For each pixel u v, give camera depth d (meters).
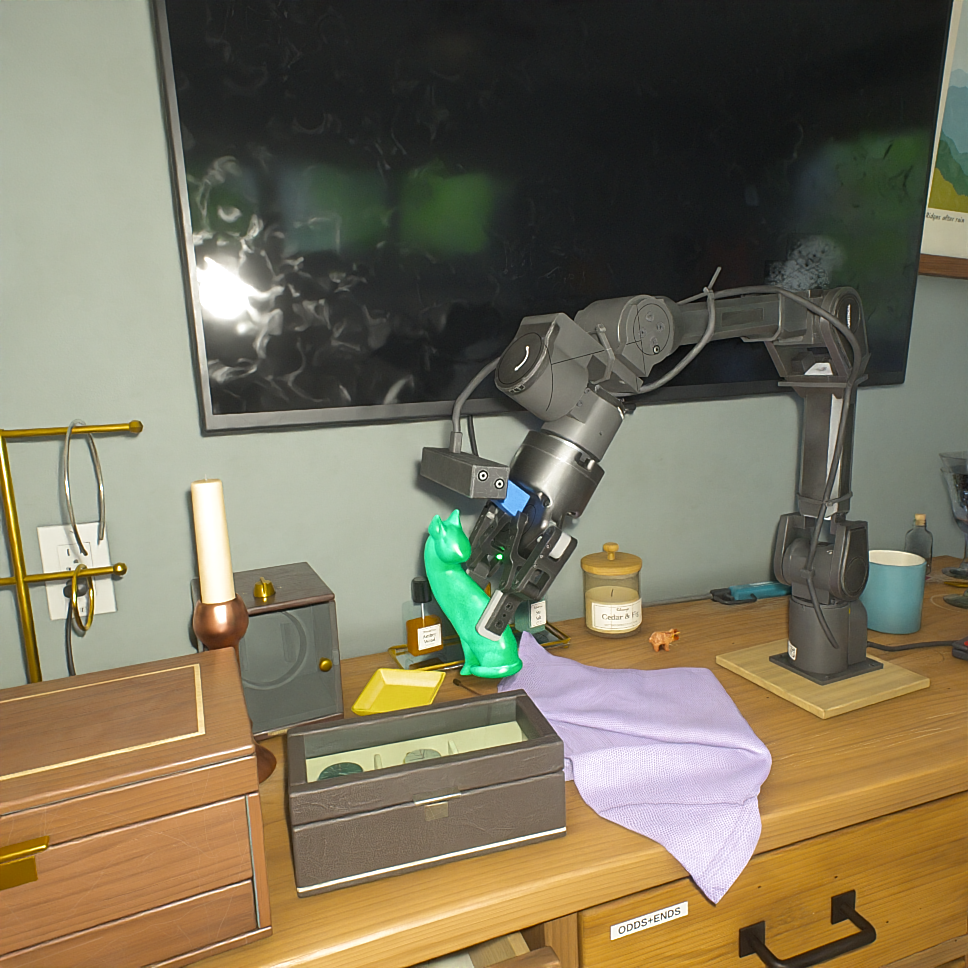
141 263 0.865
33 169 0.818
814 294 0.754
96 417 0.873
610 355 0.598
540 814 0.597
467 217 0.806
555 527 0.567
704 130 0.881
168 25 0.677
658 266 0.899
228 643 0.684
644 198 0.873
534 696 0.835
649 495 1.150
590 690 0.839
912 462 1.327
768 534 1.241
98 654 0.911
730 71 0.876
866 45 0.932
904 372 1.071
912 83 0.968
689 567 1.196
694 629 1.040
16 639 0.878
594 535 1.127
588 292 0.874
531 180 0.822
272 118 0.721
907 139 0.984
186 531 0.925
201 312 0.736
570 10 0.797
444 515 1.039
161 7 0.672
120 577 0.907
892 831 0.719
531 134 0.811
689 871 0.589
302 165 0.739
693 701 0.802
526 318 0.612
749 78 0.887
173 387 0.896
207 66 0.694
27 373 0.843
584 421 0.607
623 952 0.627
